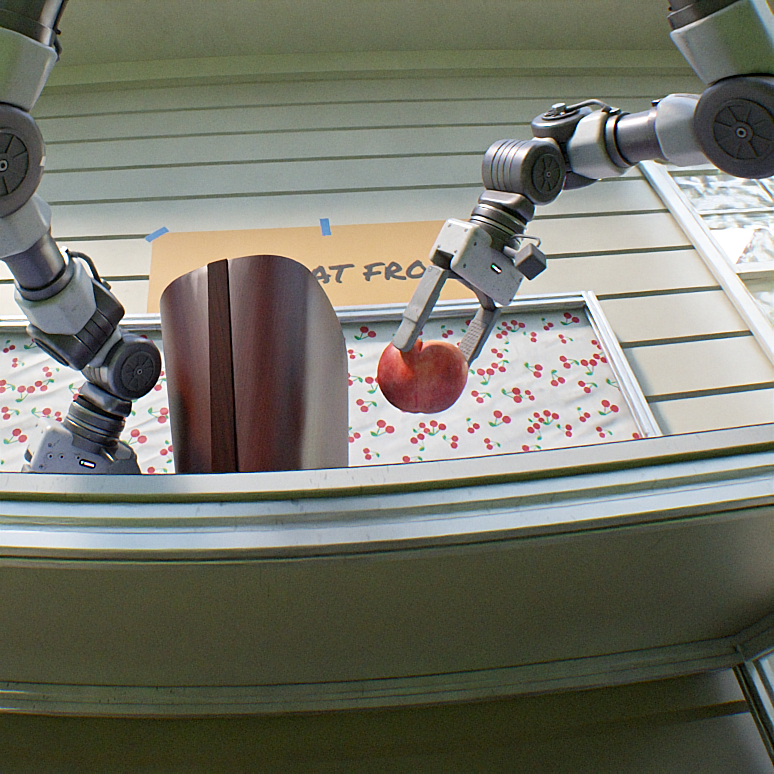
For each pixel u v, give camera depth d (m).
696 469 0.487
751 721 0.879
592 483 0.489
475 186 1.923
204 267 0.836
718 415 1.299
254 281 0.797
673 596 0.741
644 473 0.490
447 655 0.853
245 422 0.672
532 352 1.433
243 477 0.510
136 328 1.541
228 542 0.480
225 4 2.427
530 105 2.224
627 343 1.467
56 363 1.488
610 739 0.892
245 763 0.921
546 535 0.486
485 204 0.718
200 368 0.737
